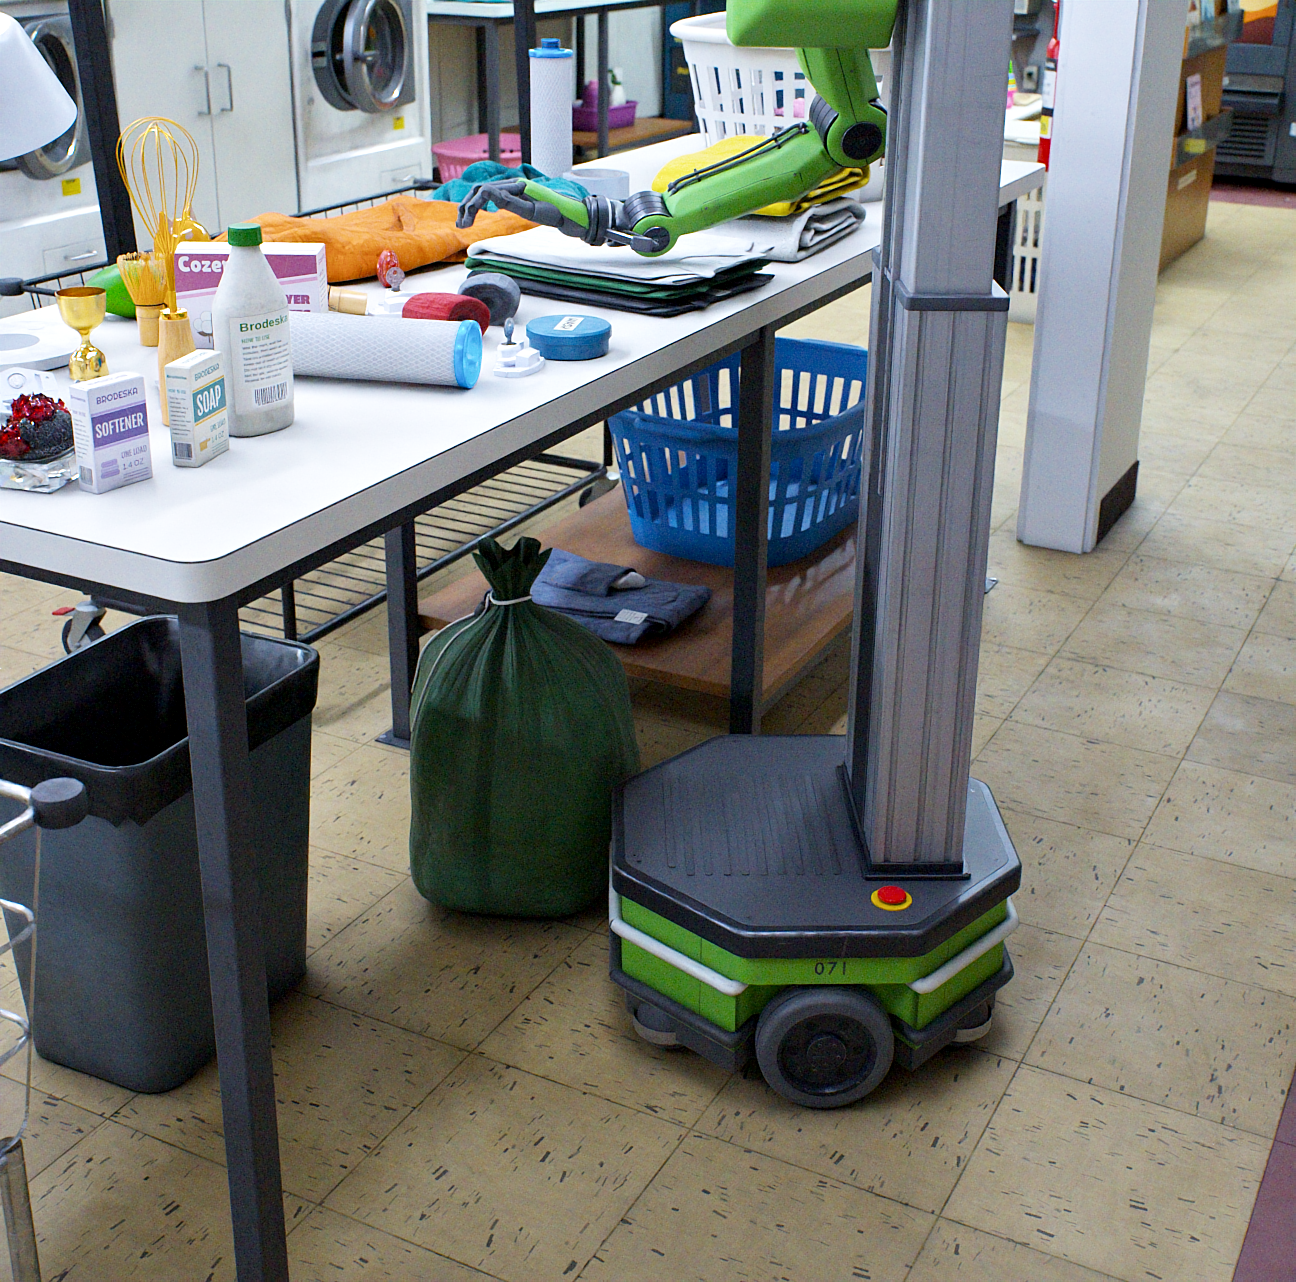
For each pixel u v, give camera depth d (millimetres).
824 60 2151
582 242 2423
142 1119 2094
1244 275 6573
